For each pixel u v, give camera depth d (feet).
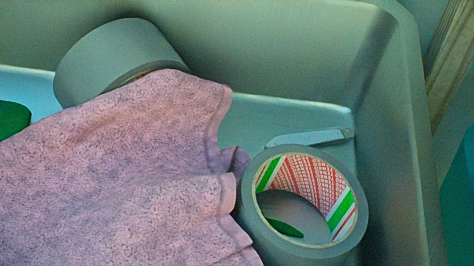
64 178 2.143
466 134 2.417
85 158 2.155
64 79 2.205
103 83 2.127
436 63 2.377
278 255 2.051
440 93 2.466
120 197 2.016
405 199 2.000
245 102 2.541
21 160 2.120
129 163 2.191
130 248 1.918
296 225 2.303
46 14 2.346
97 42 2.177
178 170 2.177
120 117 2.148
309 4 2.292
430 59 2.415
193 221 2.011
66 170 2.152
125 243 1.918
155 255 1.937
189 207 1.992
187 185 2.007
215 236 2.014
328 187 2.259
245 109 2.525
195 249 1.975
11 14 2.349
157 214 1.956
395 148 2.129
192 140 2.289
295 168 2.256
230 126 2.479
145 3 2.307
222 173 2.066
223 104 2.268
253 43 2.399
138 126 2.208
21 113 2.352
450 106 2.767
